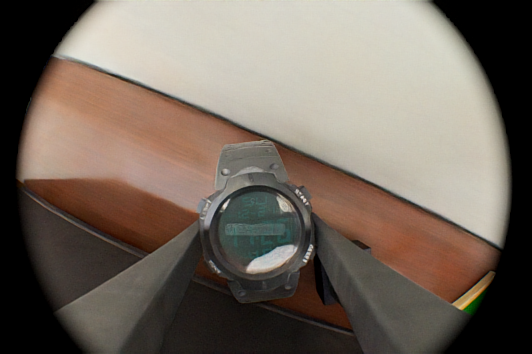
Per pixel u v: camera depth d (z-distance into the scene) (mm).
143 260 66
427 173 101
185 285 73
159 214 165
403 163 104
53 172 159
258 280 92
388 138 84
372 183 189
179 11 56
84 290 95
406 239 174
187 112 163
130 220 164
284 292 98
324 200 170
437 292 178
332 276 77
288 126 128
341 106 76
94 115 159
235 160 95
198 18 56
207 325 114
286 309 164
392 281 57
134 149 162
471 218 143
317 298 173
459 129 54
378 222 173
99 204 162
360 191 171
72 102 158
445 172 88
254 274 93
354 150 119
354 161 142
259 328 129
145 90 161
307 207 93
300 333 139
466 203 115
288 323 146
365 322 51
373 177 164
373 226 173
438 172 93
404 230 174
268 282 92
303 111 95
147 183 163
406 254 175
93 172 161
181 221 166
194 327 108
